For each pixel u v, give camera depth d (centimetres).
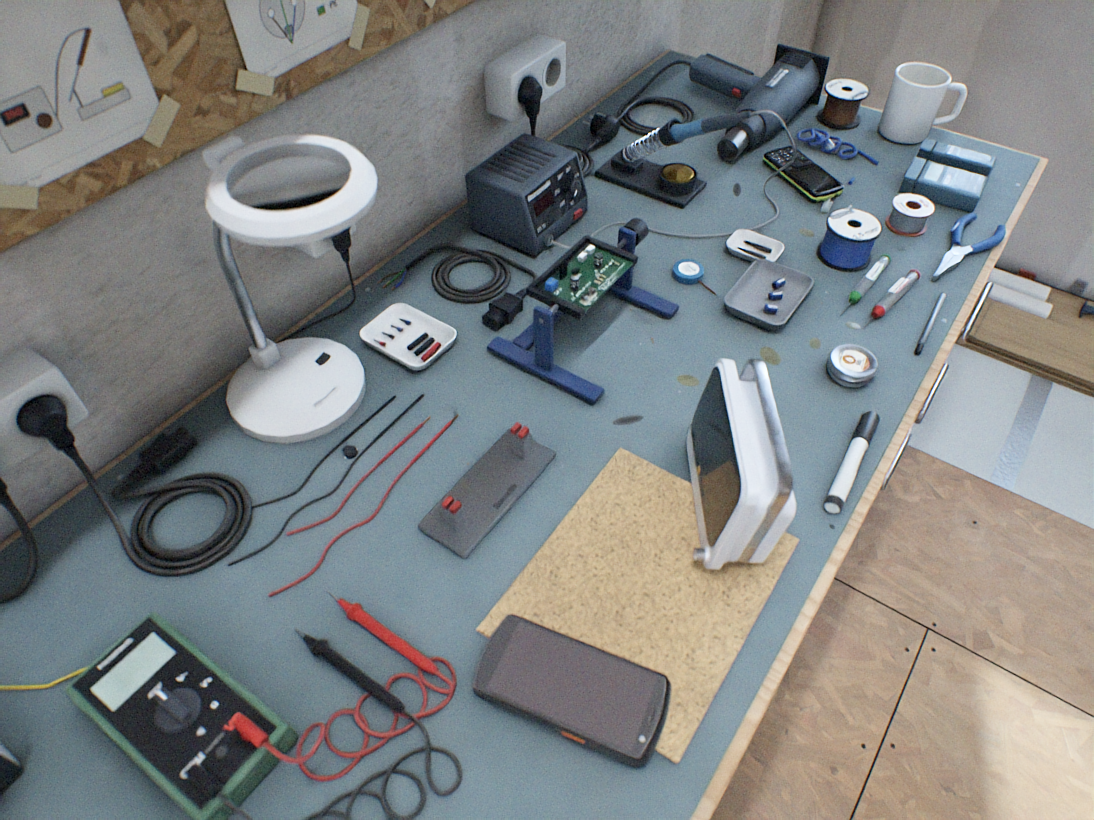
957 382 197.6
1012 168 117.4
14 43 56.3
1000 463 180.5
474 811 58.8
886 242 105.4
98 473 80.2
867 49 210.9
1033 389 195.9
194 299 81.8
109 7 60.5
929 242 105.4
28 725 63.1
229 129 74.1
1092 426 187.9
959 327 94.7
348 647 67.4
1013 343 203.5
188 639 67.9
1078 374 196.0
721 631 68.1
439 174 106.5
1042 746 138.9
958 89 117.8
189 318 82.4
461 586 71.3
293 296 93.6
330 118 86.4
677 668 65.9
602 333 93.6
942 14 195.6
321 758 61.4
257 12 71.1
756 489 62.9
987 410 191.3
